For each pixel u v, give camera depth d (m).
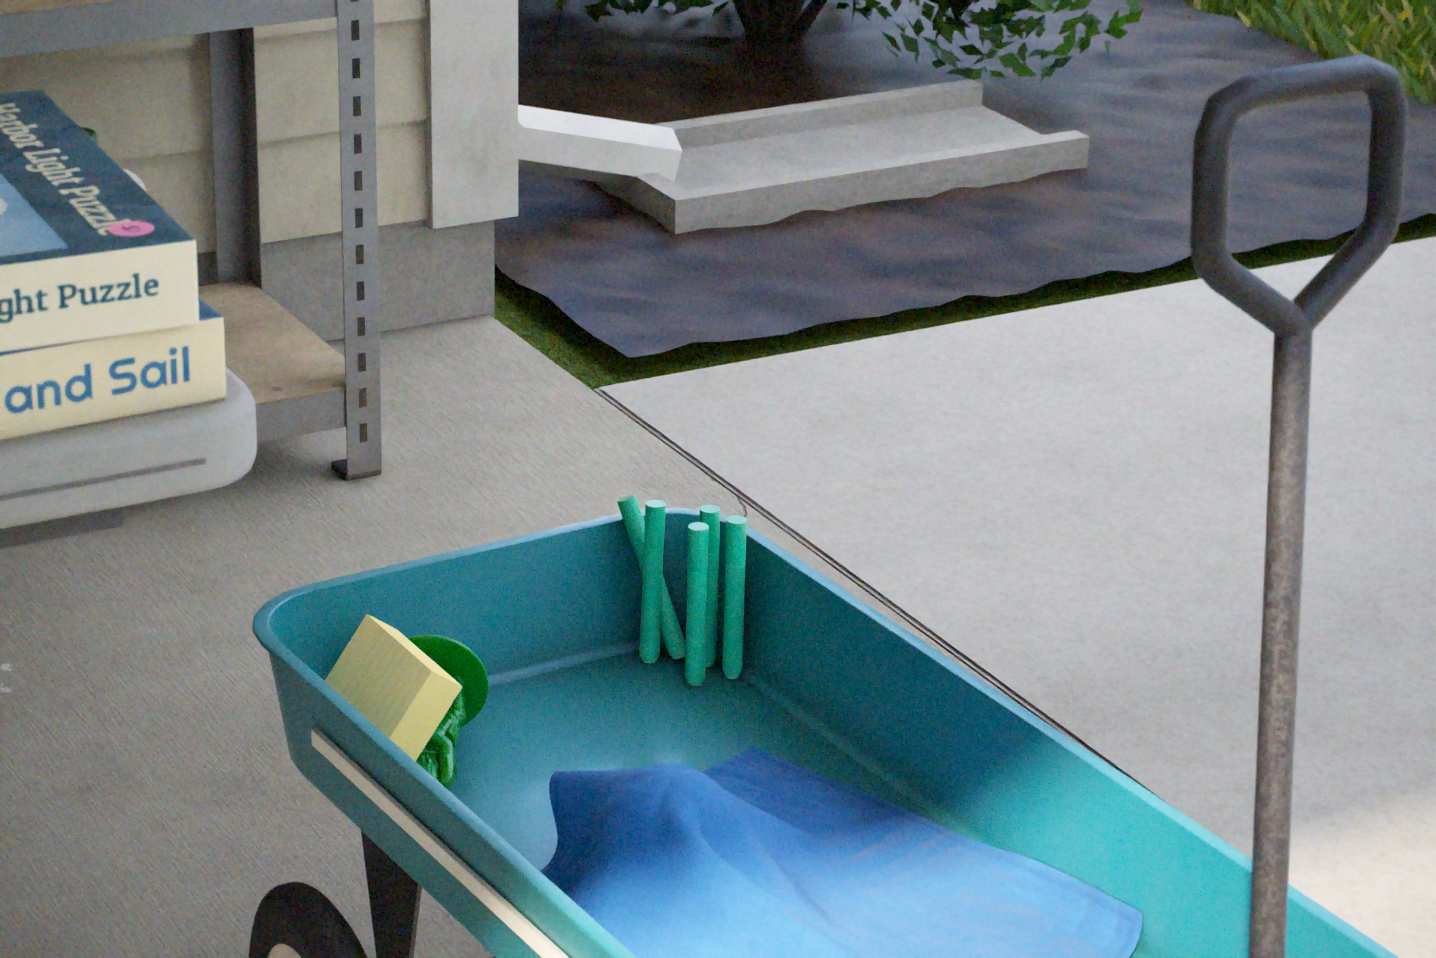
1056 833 2.272
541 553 2.546
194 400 1.727
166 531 3.390
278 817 2.867
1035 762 2.285
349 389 3.476
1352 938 2.042
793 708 2.518
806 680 2.506
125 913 2.719
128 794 2.898
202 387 1.726
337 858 2.807
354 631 2.478
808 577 2.492
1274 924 1.787
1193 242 1.639
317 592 2.454
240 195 3.728
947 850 2.331
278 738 2.996
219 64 3.662
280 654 2.355
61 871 2.777
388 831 2.293
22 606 3.227
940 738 2.373
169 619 3.208
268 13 3.290
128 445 1.698
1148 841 2.193
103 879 2.767
